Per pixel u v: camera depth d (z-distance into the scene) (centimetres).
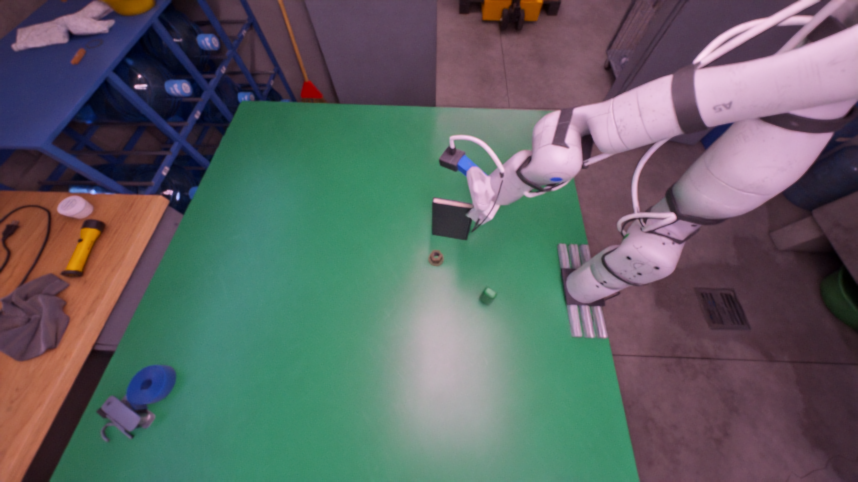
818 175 205.2
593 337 78.2
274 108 118.6
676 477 129.9
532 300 82.8
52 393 71.3
